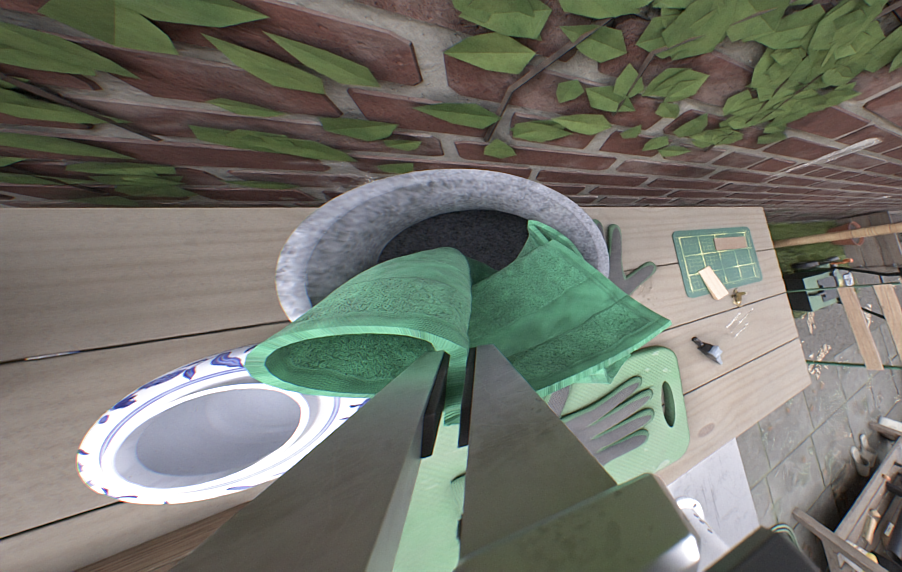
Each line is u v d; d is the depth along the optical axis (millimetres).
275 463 186
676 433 410
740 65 248
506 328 140
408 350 122
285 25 160
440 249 183
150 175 289
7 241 195
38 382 190
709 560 403
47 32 148
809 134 437
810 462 1701
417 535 251
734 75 259
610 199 675
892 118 410
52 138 217
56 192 305
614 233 441
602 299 154
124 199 334
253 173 323
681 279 512
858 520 1511
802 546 1522
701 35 201
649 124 332
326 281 118
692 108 313
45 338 195
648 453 381
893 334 872
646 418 377
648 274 462
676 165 492
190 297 229
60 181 279
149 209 228
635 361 399
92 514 191
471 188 156
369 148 302
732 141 405
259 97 210
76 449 192
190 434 205
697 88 265
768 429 1565
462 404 59
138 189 315
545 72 224
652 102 287
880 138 497
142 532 199
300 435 186
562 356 116
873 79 300
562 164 418
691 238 543
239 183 334
